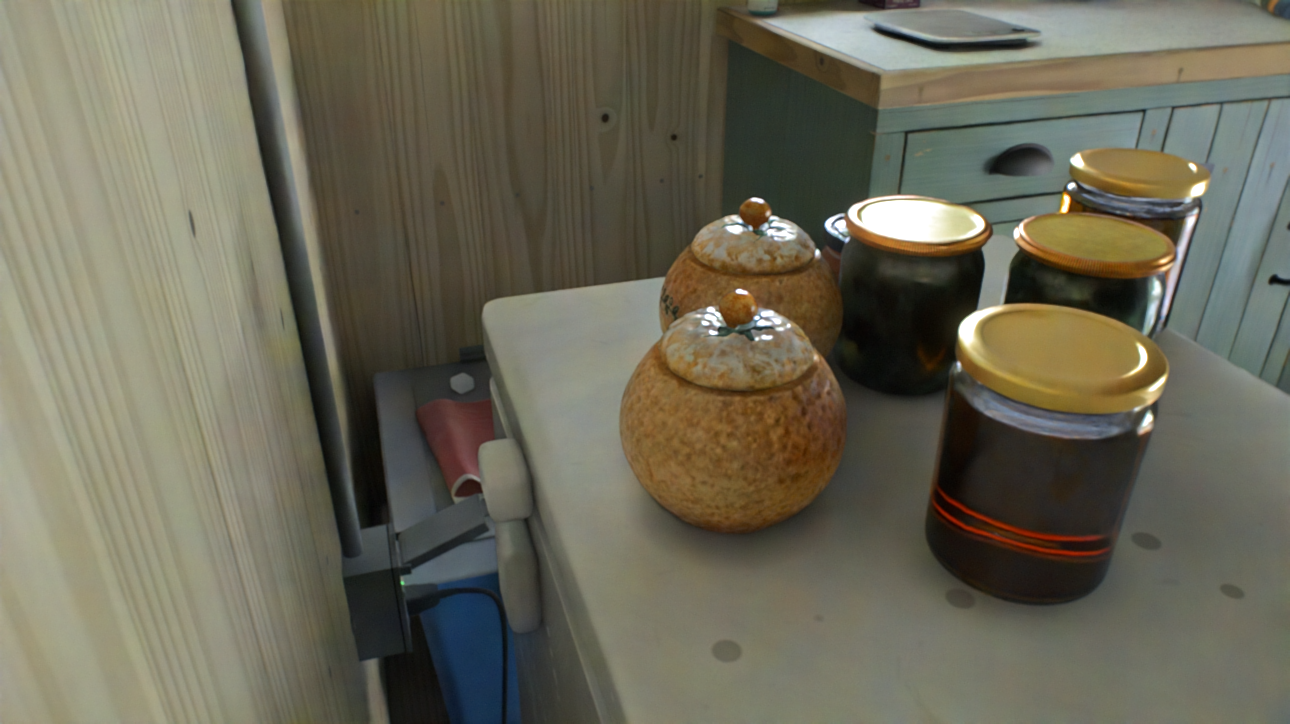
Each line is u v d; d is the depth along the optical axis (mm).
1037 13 1552
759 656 414
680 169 1751
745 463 432
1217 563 466
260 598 463
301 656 576
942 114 1244
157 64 407
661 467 447
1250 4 1626
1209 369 635
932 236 558
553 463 545
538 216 1712
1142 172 626
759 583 454
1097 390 380
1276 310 1612
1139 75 1270
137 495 279
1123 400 380
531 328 692
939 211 596
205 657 333
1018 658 412
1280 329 1638
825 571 462
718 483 436
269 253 738
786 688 398
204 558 354
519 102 1608
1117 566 464
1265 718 384
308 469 787
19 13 239
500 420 711
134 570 265
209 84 552
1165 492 516
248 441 498
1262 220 1504
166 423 327
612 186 1727
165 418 327
